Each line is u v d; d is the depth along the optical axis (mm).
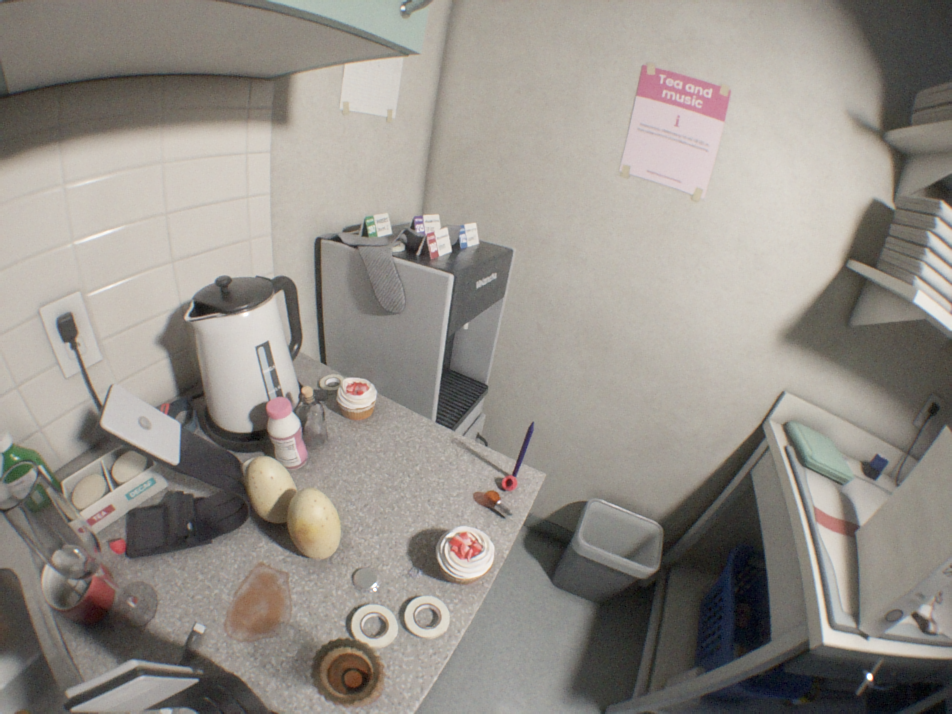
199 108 351
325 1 195
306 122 547
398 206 916
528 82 721
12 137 125
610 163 733
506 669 894
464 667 888
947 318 254
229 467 335
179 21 145
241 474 352
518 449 1249
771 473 677
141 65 211
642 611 1092
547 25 625
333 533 322
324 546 317
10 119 111
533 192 852
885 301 430
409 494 452
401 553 376
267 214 561
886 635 209
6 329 198
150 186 343
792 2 317
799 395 707
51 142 180
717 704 593
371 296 680
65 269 265
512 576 1208
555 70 679
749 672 383
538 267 937
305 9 186
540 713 764
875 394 573
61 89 156
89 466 295
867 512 451
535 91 726
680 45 519
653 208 732
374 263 627
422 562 371
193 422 443
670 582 999
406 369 719
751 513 901
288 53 300
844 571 339
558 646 974
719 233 678
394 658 270
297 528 304
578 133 733
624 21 545
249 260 566
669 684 666
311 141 580
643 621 1054
